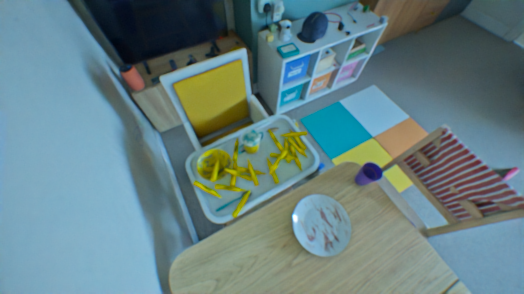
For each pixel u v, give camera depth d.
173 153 1.668
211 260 0.671
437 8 2.196
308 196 0.762
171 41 1.371
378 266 0.672
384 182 1.116
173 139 1.732
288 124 0.925
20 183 0.352
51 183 0.416
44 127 0.469
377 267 0.671
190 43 1.446
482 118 1.913
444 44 2.448
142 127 1.351
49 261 0.338
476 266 1.321
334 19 1.571
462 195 0.809
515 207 0.692
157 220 0.870
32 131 0.430
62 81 0.638
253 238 0.706
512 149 1.756
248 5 1.341
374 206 0.768
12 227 0.307
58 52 0.699
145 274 0.595
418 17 2.149
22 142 0.393
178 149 1.687
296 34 1.468
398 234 0.721
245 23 1.495
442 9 2.264
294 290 0.636
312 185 0.803
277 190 0.760
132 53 1.310
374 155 1.693
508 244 1.389
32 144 0.414
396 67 2.231
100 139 0.706
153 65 1.452
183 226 1.219
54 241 0.364
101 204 0.545
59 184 0.435
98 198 0.544
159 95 1.417
